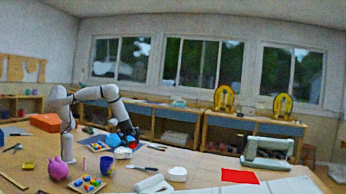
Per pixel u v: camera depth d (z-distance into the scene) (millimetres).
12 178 834
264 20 3369
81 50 4595
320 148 3128
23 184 818
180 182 1227
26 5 2974
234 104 3607
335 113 3026
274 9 2909
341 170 2618
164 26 3942
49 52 3830
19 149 1237
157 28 3988
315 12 2588
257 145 1597
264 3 2780
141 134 3698
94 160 1373
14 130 1613
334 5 2180
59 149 1436
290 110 3035
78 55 4628
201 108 3771
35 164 1088
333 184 2282
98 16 4398
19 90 3190
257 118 3050
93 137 1919
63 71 4362
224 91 3342
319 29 3054
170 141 3441
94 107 4429
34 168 1034
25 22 3054
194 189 1145
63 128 1200
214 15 3642
